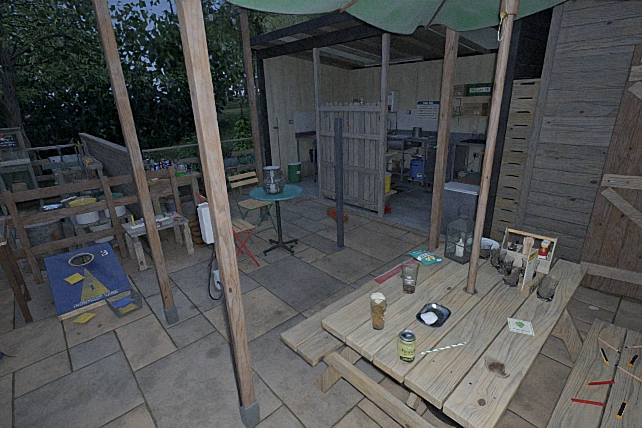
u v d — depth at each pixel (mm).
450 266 1876
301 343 1747
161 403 1922
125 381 2084
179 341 2415
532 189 3178
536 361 2123
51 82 7678
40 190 3125
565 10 2670
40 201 5685
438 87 6093
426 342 1307
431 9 2081
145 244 4109
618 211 2591
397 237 4059
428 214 4789
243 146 8263
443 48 5480
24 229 3097
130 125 2101
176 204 4019
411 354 1183
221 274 1460
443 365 1193
